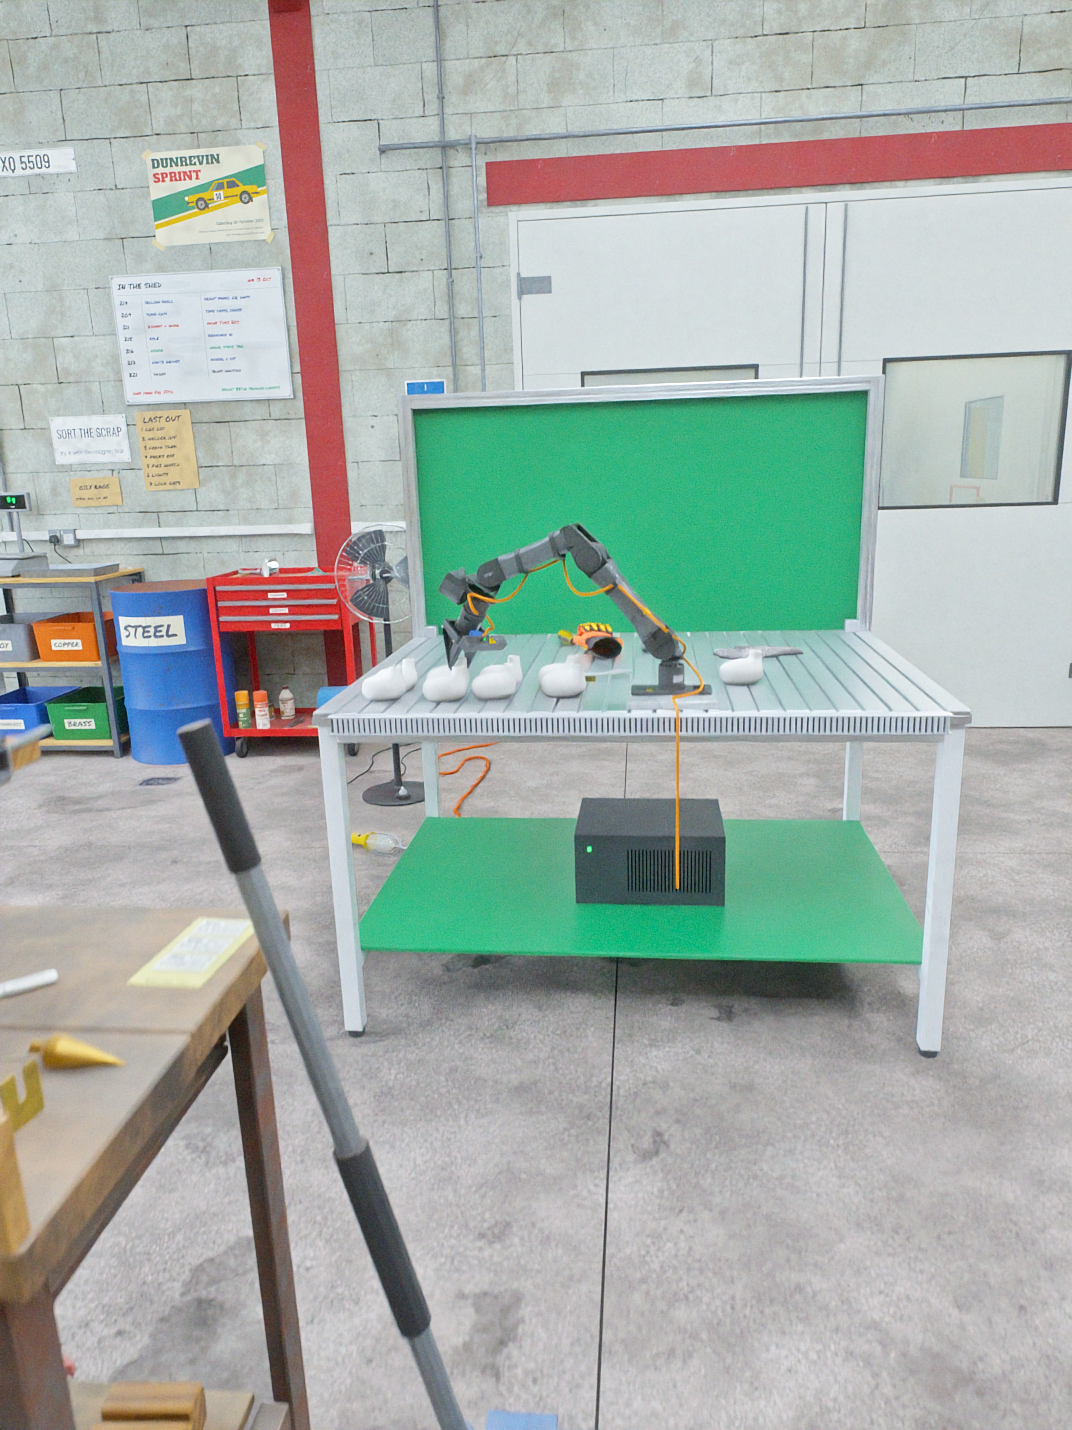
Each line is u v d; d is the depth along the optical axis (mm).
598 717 2195
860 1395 1521
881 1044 2420
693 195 4638
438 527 3223
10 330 5120
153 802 4407
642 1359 1593
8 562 5043
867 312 4692
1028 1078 2272
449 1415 1180
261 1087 1236
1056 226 4524
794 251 4657
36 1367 778
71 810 4336
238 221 4868
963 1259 1770
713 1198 1934
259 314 4958
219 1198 1978
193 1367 1606
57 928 1201
